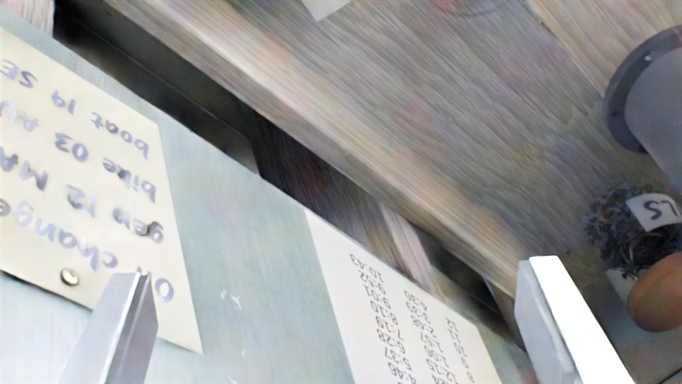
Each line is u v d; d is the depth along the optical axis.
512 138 0.664
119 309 0.138
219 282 0.299
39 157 0.260
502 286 0.646
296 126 0.501
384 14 0.563
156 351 0.243
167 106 0.634
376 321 0.383
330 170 0.616
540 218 0.734
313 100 0.529
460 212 0.635
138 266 0.263
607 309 0.914
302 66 0.564
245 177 0.380
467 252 0.610
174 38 0.445
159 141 0.334
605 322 0.908
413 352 0.392
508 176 0.690
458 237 0.597
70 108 0.296
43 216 0.241
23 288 0.215
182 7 0.453
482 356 0.466
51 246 0.235
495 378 0.458
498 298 0.974
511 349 0.521
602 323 0.910
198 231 0.312
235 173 0.374
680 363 0.824
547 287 0.139
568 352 0.124
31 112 0.273
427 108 0.625
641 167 0.721
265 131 0.702
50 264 0.229
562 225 0.747
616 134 0.673
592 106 0.661
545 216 0.733
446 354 0.424
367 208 0.568
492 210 0.713
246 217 0.353
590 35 0.615
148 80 0.639
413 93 0.613
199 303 0.279
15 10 0.343
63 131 0.282
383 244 0.541
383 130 0.620
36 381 0.197
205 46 0.452
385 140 0.604
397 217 0.569
